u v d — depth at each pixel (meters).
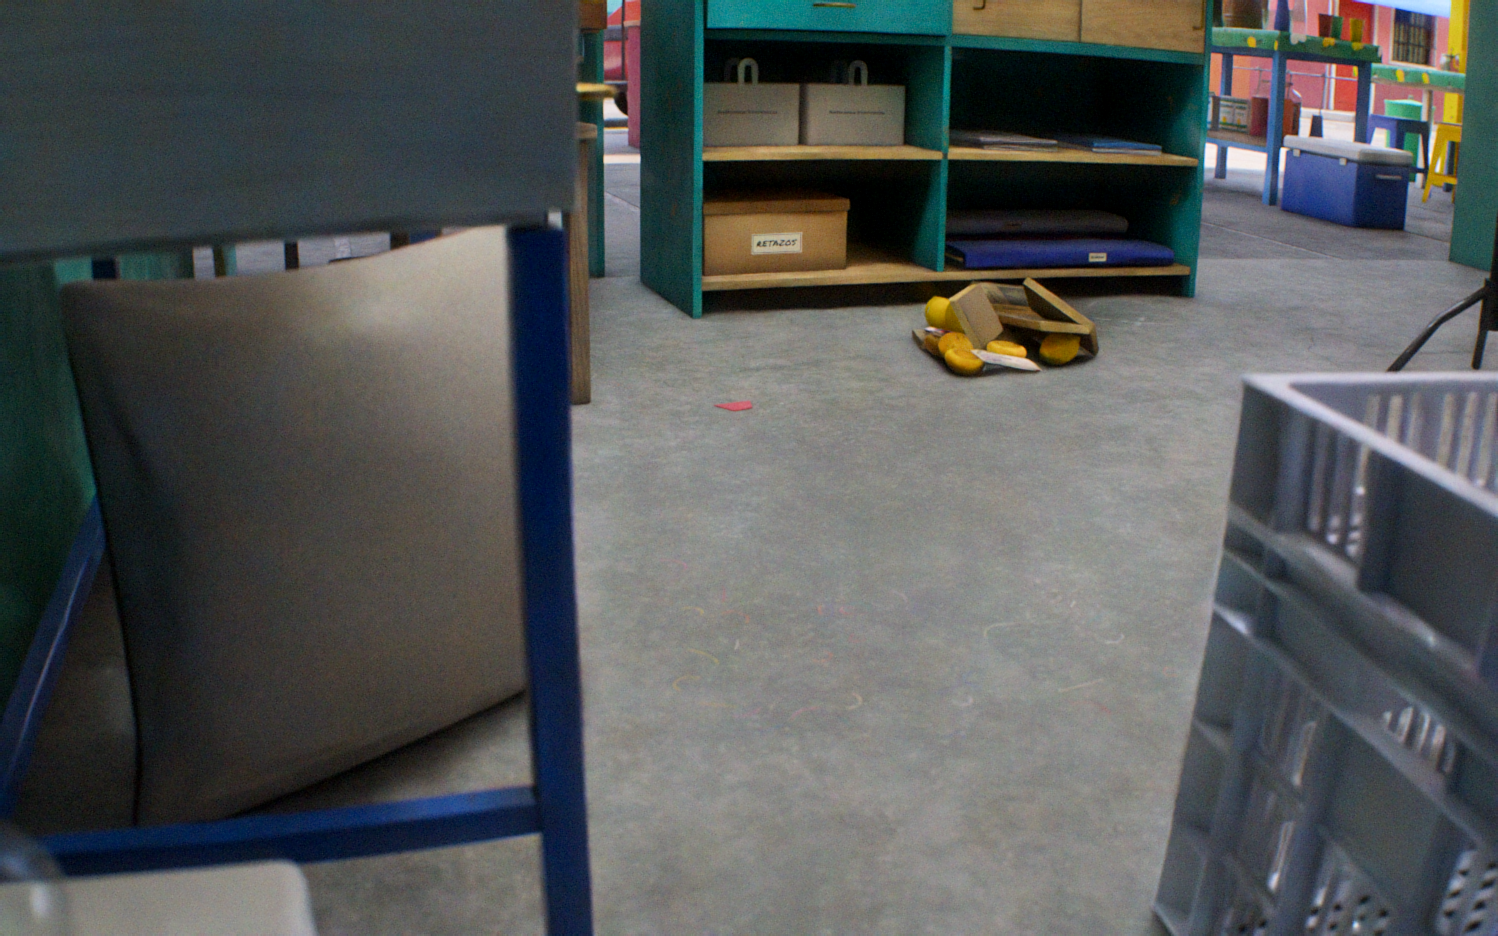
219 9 0.561
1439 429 0.765
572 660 0.738
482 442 1.019
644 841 0.970
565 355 0.680
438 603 1.018
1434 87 6.242
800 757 1.092
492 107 0.619
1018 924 0.870
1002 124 3.323
